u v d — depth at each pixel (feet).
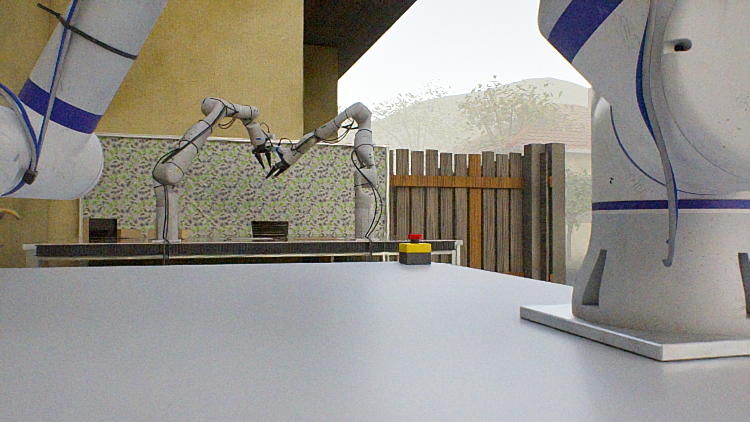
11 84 9.108
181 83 12.098
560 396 1.239
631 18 1.261
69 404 1.183
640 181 1.810
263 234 11.367
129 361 1.548
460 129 79.517
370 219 9.109
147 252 8.013
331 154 12.806
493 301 2.725
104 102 2.266
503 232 14.779
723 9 1.155
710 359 1.574
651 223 1.802
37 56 10.552
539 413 1.129
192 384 1.329
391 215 13.951
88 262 11.325
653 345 1.563
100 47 2.143
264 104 12.569
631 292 1.787
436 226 14.270
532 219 14.520
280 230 11.241
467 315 2.315
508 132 58.023
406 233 14.049
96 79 2.181
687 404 1.185
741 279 1.705
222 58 12.339
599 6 1.292
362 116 9.880
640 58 1.236
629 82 1.341
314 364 1.517
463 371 1.446
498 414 1.123
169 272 4.283
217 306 2.558
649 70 1.225
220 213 12.117
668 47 1.195
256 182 12.337
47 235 11.320
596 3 1.294
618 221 1.886
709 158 1.223
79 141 2.266
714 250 1.730
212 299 2.790
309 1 16.444
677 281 1.726
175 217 8.341
